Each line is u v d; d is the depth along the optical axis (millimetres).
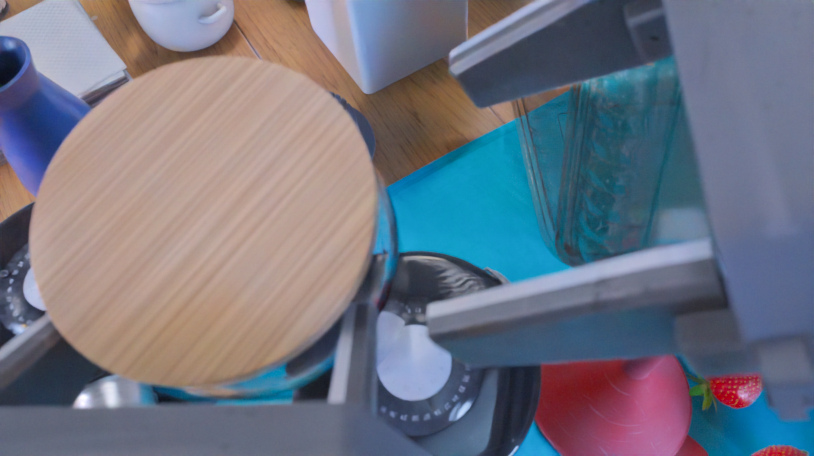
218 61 162
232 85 159
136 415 96
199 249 145
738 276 79
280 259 143
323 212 146
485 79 165
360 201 147
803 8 89
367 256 145
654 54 143
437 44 554
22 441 91
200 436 92
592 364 360
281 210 147
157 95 160
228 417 96
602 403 352
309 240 144
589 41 150
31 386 133
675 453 375
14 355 133
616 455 363
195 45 573
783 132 81
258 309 139
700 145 88
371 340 144
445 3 518
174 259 144
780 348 79
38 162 420
